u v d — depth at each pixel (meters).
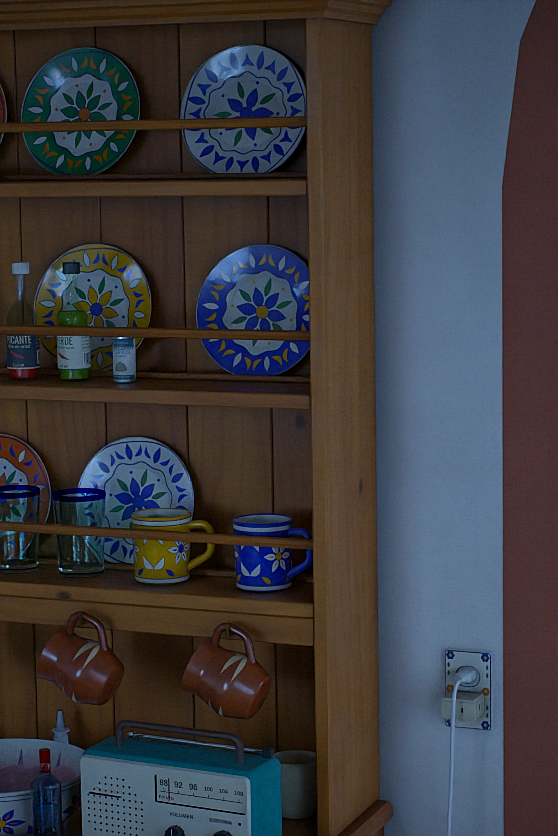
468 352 2.860
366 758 2.924
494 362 2.848
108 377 2.979
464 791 2.946
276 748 3.027
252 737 3.039
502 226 2.818
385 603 2.954
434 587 2.923
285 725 3.016
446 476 2.895
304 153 2.891
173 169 2.969
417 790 2.973
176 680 3.074
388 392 2.911
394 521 2.933
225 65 2.906
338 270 2.753
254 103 2.896
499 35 2.786
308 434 2.943
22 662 3.169
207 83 2.914
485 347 2.850
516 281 2.821
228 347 2.937
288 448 2.958
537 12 2.762
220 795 2.640
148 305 2.982
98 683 2.840
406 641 2.950
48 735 3.168
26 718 3.179
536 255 2.805
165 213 2.982
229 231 2.948
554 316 2.807
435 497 2.905
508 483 2.862
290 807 2.890
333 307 2.740
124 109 2.962
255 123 2.736
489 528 2.882
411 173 2.857
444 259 2.856
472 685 2.914
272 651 3.009
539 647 2.876
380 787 2.994
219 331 2.795
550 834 2.905
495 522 2.877
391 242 2.881
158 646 3.077
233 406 2.780
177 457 3.009
